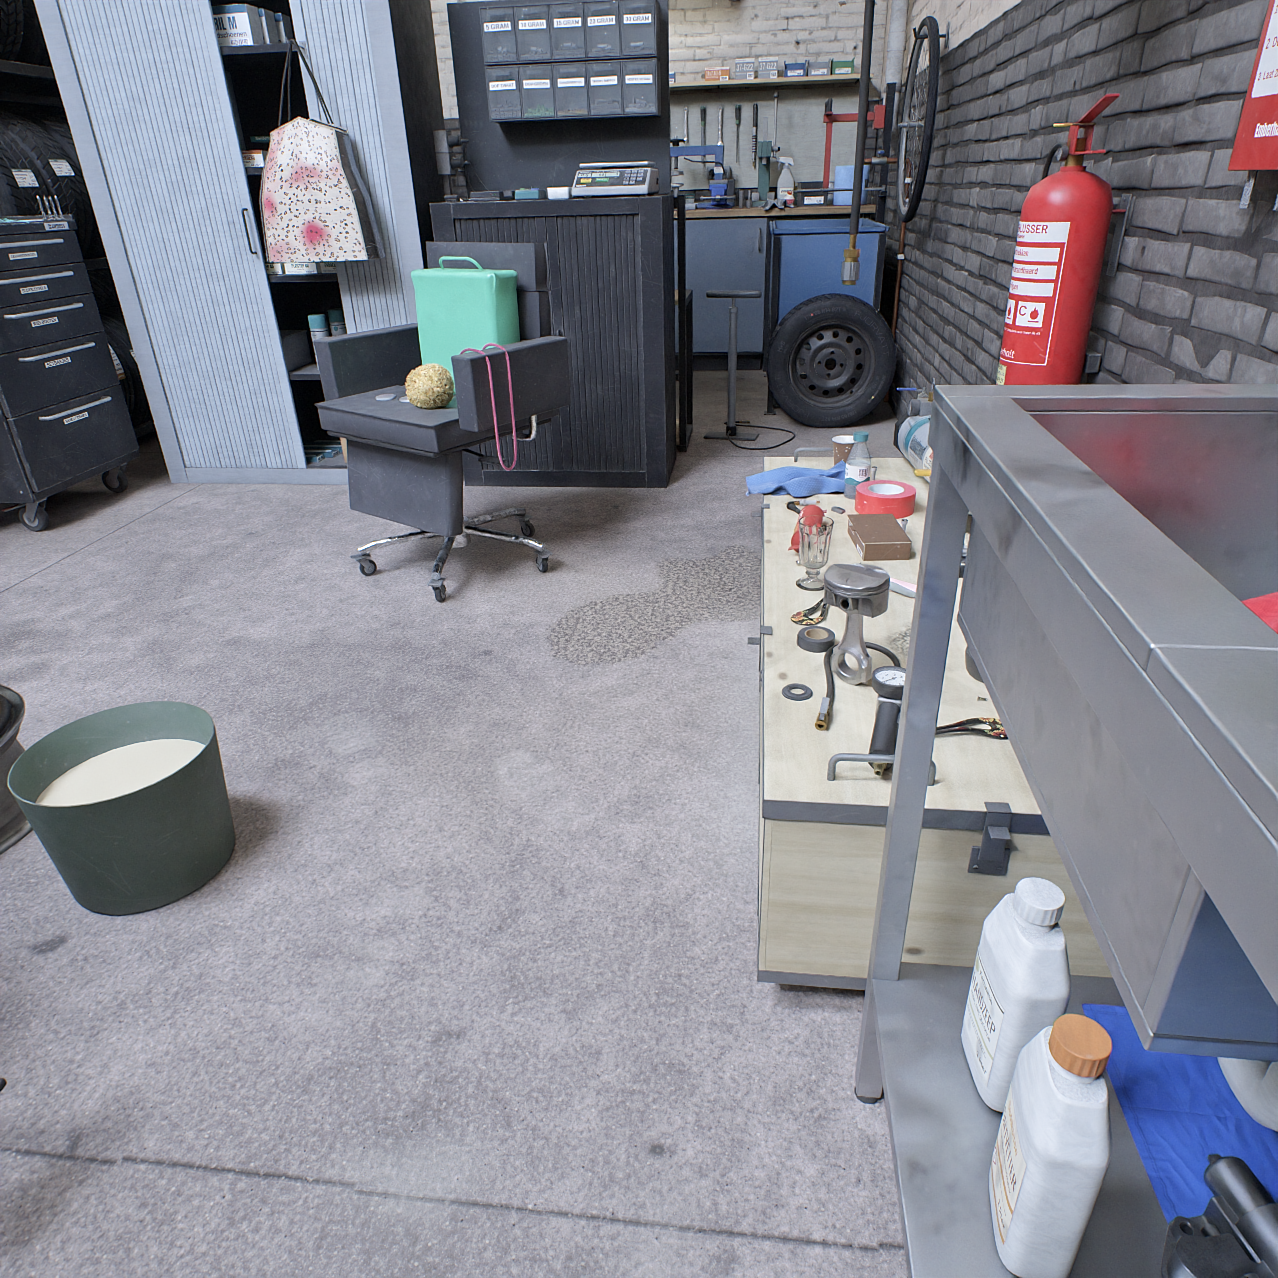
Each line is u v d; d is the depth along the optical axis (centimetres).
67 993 128.9
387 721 192.8
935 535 75.2
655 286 301.9
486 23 296.2
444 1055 117.8
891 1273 92.9
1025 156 225.4
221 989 128.7
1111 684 35.3
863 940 114.8
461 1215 99.4
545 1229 97.8
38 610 250.8
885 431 400.5
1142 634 32.8
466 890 145.5
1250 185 115.5
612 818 161.0
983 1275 72.8
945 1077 88.9
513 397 228.7
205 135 298.5
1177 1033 38.9
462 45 310.9
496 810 164.0
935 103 310.2
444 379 230.8
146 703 155.9
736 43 516.1
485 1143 106.8
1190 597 35.4
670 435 342.8
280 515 319.4
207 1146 107.5
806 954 117.2
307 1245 97.0
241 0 313.8
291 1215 99.9
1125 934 42.0
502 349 222.6
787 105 525.7
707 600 243.9
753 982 127.1
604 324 310.9
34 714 199.7
